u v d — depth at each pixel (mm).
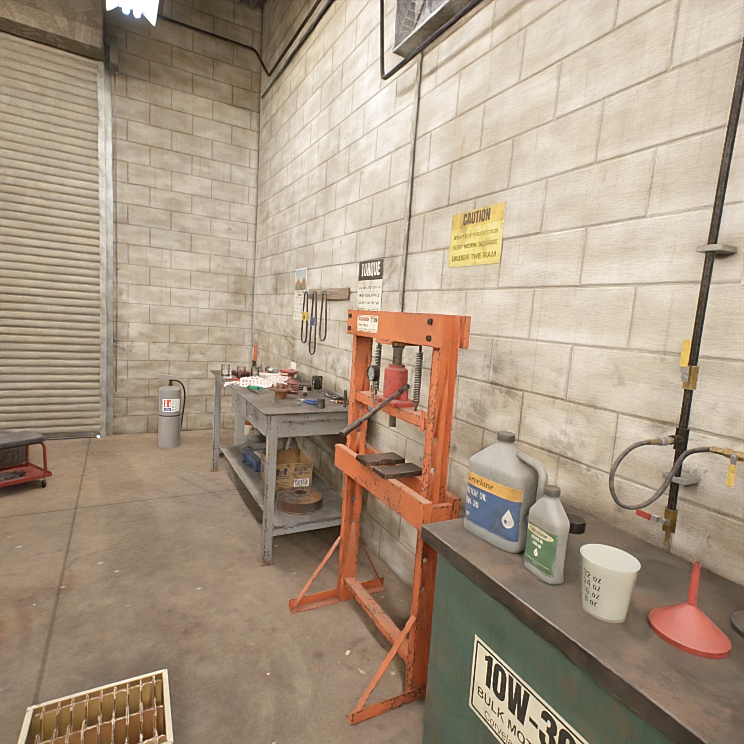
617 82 1546
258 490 3284
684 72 1370
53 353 4745
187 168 5133
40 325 4664
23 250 4526
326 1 3687
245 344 5676
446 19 2297
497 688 1187
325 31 3703
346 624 2278
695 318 1267
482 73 2111
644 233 1459
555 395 1744
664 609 1028
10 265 4497
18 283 4542
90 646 2042
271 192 5001
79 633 2116
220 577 2597
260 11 5272
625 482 1508
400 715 1792
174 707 1765
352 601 2460
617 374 1532
